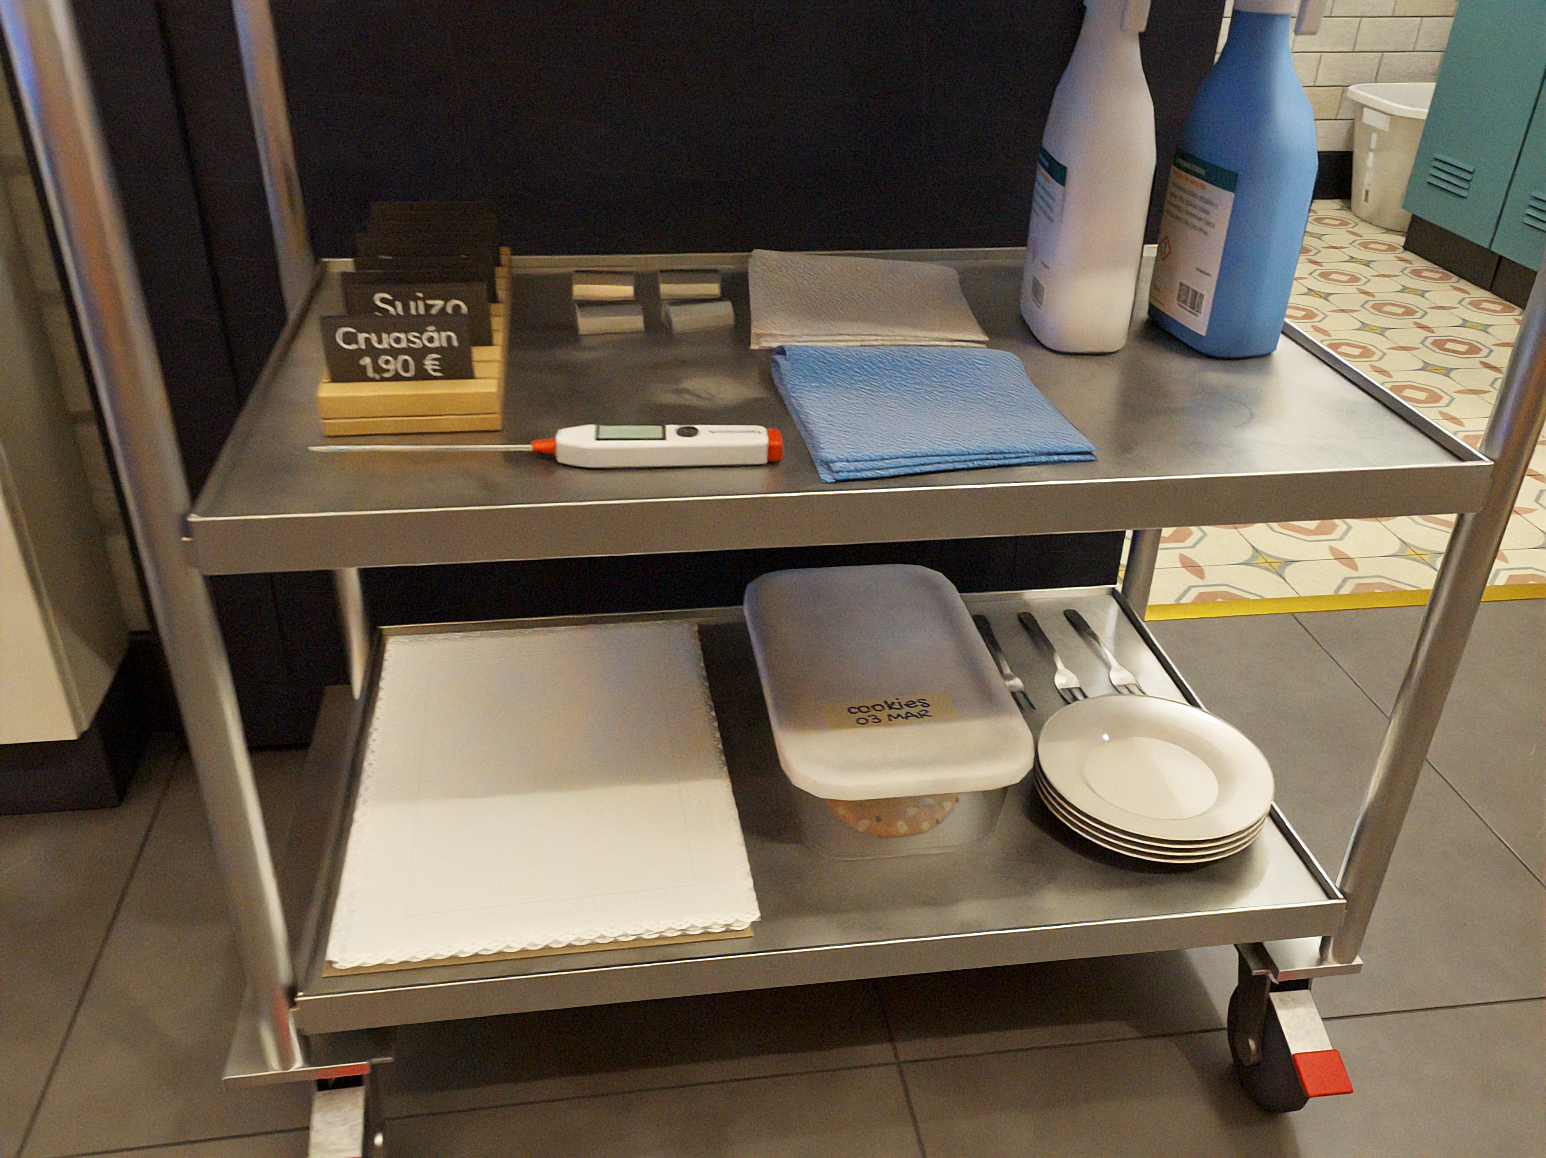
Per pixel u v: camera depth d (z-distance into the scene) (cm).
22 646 104.8
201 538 59.8
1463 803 123.7
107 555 118.1
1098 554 127.3
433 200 102.3
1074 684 105.2
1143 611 117.2
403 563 62.0
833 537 64.7
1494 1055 98.6
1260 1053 91.8
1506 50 248.2
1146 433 72.5
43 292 106.3
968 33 102.0
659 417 72.6
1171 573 159.9
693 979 78.9
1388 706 137.0
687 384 76.9
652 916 80.6
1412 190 277.0
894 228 108.9
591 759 93.6
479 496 63.8
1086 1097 94.1
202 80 95.8
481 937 78.8
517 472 66.2
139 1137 89.6
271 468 65.8
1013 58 103.4
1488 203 254.6
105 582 117.3
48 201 97.5
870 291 90.3
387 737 95.1
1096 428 72.9
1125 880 86.2
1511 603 156.0
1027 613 114.3
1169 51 104.0
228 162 98.8
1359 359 225.9
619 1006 100.0
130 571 119.7
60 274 100.2
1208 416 74.8
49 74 49.6
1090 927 81.7
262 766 123.6
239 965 102.7
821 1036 98.1
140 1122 90.6
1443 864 116.4
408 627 109.1
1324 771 127.3
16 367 101.5
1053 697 103.9
